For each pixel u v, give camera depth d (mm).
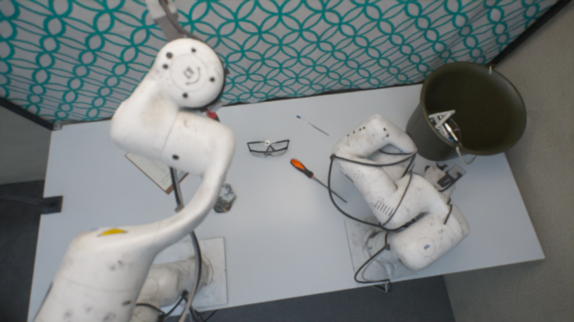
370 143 699
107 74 828
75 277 261
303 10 694
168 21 395
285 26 741
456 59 1012
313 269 910
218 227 946
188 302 356
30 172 1631
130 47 737
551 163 915
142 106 292
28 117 934
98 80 853
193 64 296
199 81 302
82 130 1046
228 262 913
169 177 992
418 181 667
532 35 928
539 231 987
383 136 679
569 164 860
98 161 1011
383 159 773
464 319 1477
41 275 893
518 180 1047
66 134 1041
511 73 1024
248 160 1019
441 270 914
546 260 973
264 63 881
